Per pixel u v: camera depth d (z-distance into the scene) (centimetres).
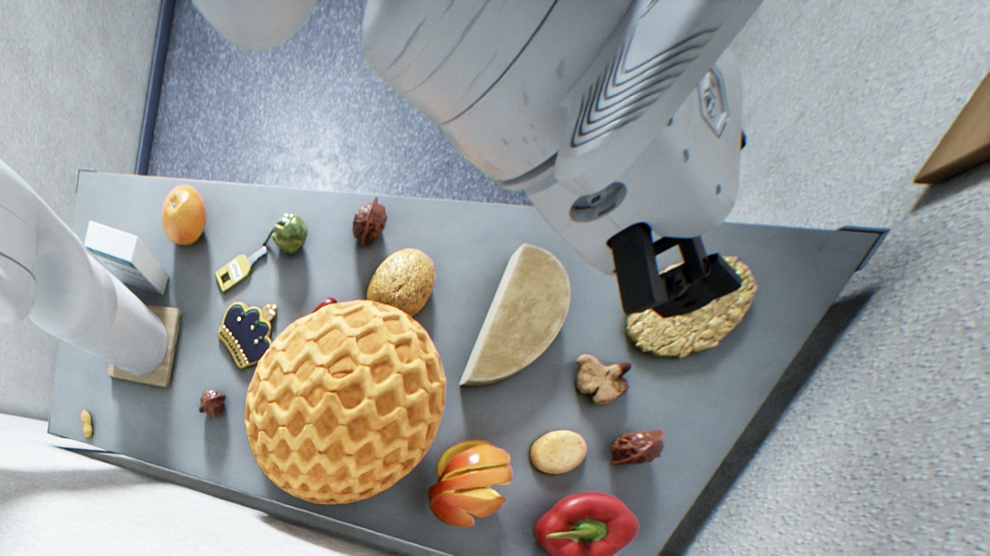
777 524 35.8
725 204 19.0
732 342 37.3
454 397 45.9
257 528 44.7
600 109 15.1
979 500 25.3
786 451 37.2
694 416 39.4
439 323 44.8
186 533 33.9
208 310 53.3
